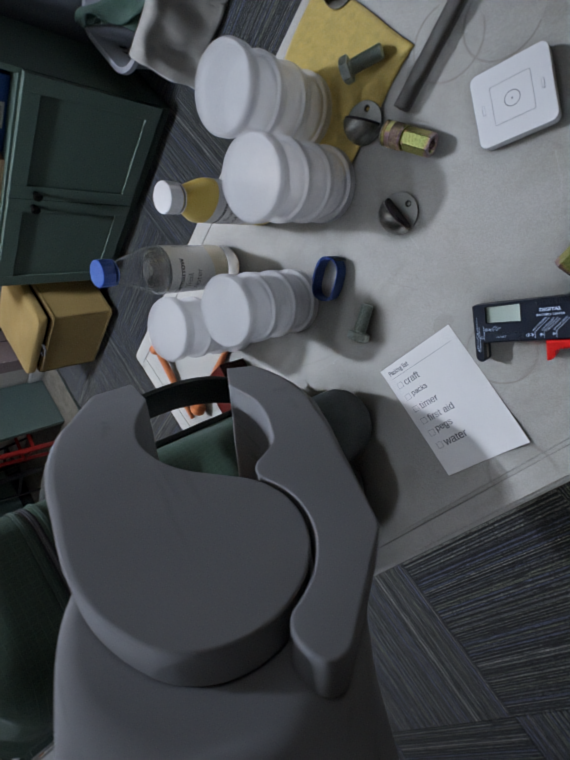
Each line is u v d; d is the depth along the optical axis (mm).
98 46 1515
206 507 98
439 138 438
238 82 1490
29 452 3146
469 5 397
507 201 413
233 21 1447
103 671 79
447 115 429
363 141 475
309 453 114
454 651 1458
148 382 2303
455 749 1550
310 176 543
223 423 515
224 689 76
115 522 95
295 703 74
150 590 80
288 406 135
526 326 405
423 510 549
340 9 469
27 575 330
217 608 77
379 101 465
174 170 1797
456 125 426
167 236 1924
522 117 378
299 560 85
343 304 554
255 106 571
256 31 1400
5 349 2920
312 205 550
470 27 400
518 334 411
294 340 620
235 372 173
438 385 498
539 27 369
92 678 78
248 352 686
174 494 102
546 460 443
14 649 298
